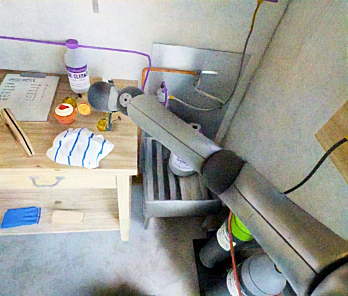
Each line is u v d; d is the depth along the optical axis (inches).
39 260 50.69
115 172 30.13
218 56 41.25
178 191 56.99
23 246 51.95
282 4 35.74
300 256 10.40
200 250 56.83
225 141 59.06
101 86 20.46
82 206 51.61
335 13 27.23
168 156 53.65
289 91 34.99
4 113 27.22
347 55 25.53
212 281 49.45
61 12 33.36
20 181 31.44
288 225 11.56
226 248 43.05
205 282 53.07
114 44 37.89
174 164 48.16
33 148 29.55
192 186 49.32
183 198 47.01
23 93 35.63
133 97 19.78
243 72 44.54
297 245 10.73
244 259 47.39
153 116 19.04
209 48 40.26
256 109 44.40
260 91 43.13
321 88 28.97
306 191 31.01
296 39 33.73
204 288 52.22
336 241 10.28
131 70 42.04
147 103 19.45
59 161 28.34
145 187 47.87
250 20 37.16
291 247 10.88
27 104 34.23
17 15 33.08
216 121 54.77
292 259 10.65
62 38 36.25
